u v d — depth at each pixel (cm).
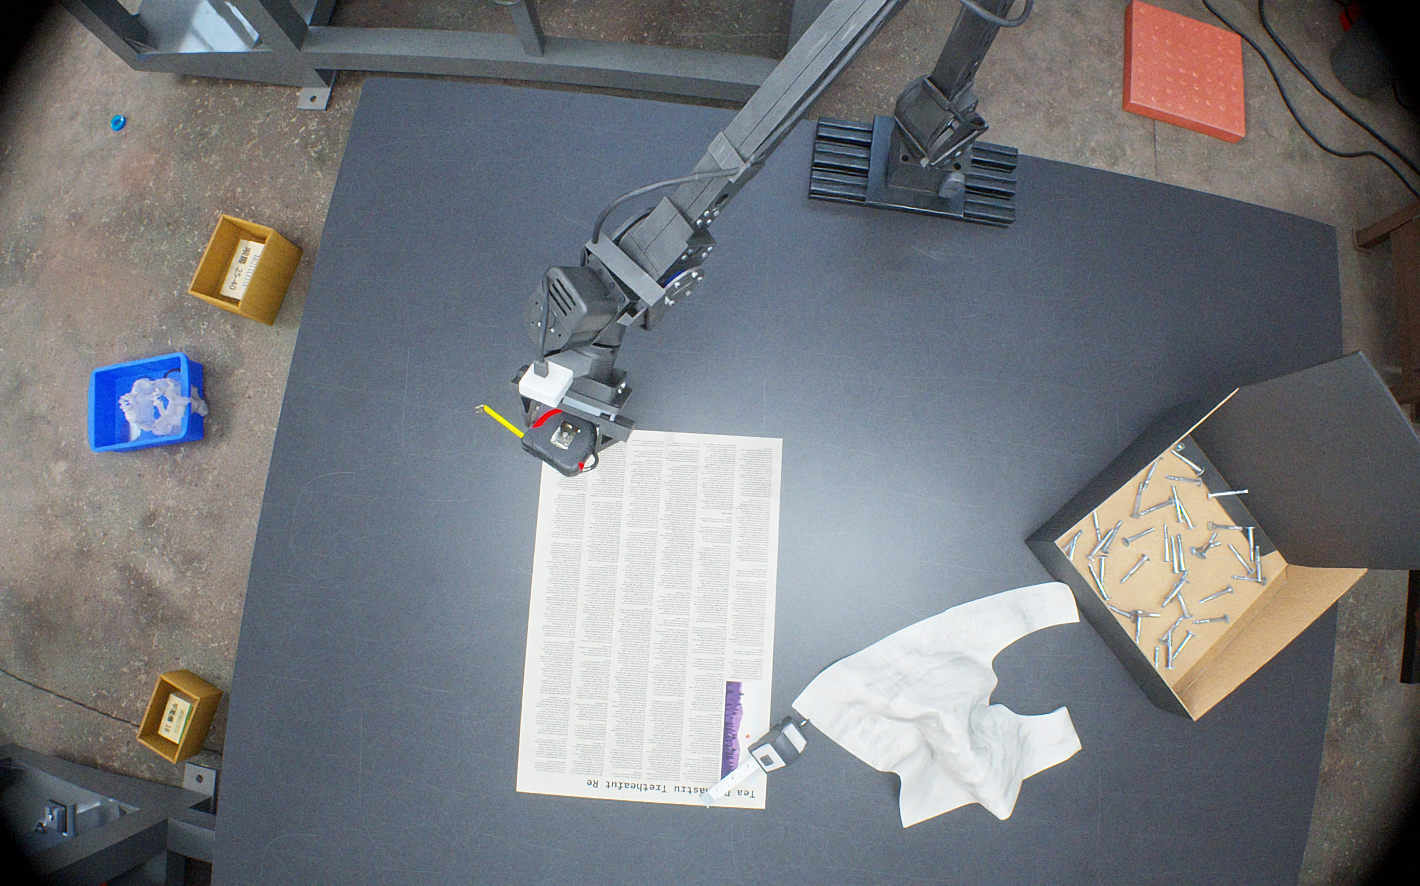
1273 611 86.1
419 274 97.1
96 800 154.4
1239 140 197.5
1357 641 177.8
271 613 91.1
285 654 90.4
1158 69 195.0
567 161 99.3
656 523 92.6
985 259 97.3
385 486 93.3
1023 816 87.6
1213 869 86.3
